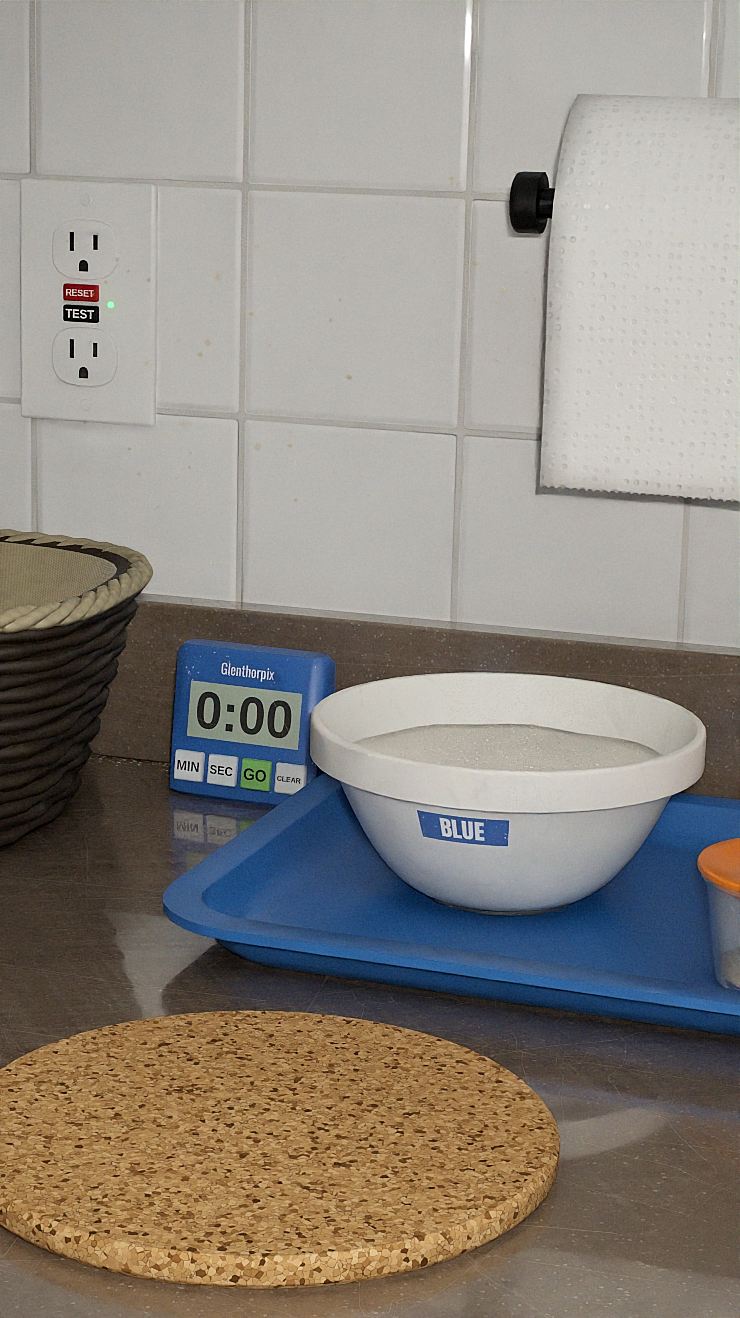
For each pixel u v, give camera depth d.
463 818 0.950
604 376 1.003
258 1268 0.694
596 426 1.009
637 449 1.006
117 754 1.226
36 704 1.045
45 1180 0.739
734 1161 0.788
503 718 1.082
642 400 1.001
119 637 1.104
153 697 1.213
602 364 1.002
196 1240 0.703
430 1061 0.835
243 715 1.152
